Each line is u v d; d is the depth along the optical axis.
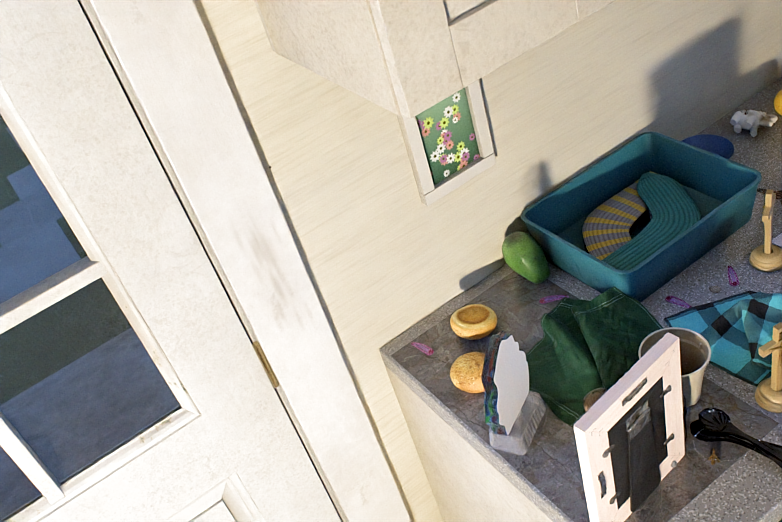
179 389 1.225
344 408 1.398
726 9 1.557
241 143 1.092
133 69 0.975
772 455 1.044
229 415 1.290
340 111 1.178
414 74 0.826
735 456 1.082
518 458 1.164
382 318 1.388
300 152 1.169
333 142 1.193
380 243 1.319
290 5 0.946
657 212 1.447
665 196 1.476
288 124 1.140
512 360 1.137
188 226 1.118
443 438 1.363
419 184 1.298
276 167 1.157
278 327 1.250
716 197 1.474
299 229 1.221
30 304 1.047
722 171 1.436
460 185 1.339
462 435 1.261
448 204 1.366
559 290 1.407
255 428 1.331
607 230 1.453
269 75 1.095
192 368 1.216
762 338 1.204
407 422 1.514
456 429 1.270
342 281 1.307
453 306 1.444
